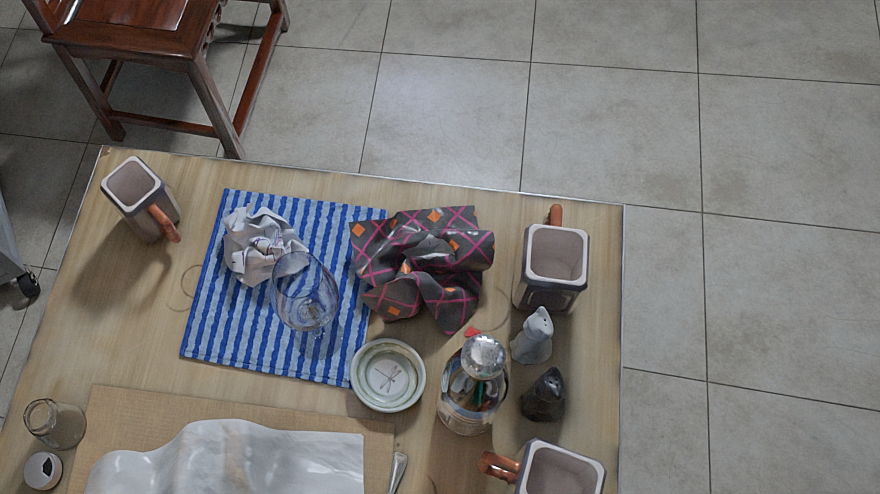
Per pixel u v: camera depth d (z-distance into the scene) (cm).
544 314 87.9
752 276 165.6
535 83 199.2
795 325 159.2
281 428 98.0
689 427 154.6
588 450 89.8
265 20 228.7
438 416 95.1
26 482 99.7
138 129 219.6
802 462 147.7
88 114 226.1
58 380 108.1
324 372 100.2
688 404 156.5
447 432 94.0
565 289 88.6
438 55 209.7
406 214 108.1
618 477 87.9
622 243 100.3
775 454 149.2
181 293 110.4
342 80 212.5
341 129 205.1
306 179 114.9
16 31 249.1
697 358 160.2
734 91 186.4
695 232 172.5
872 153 172.4
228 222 108.6
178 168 120.7
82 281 114.8
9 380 191.2
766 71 187.1
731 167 177.8
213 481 95.6
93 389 105.9
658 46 196.7
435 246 101.2
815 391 152.8
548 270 99.8
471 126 197.2
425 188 110.0
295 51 220.8
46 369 109.3
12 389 189.9
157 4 172.7
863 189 169.2
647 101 190.1
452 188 109.1
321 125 207.1
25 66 240.7
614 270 98.9
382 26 218.4
